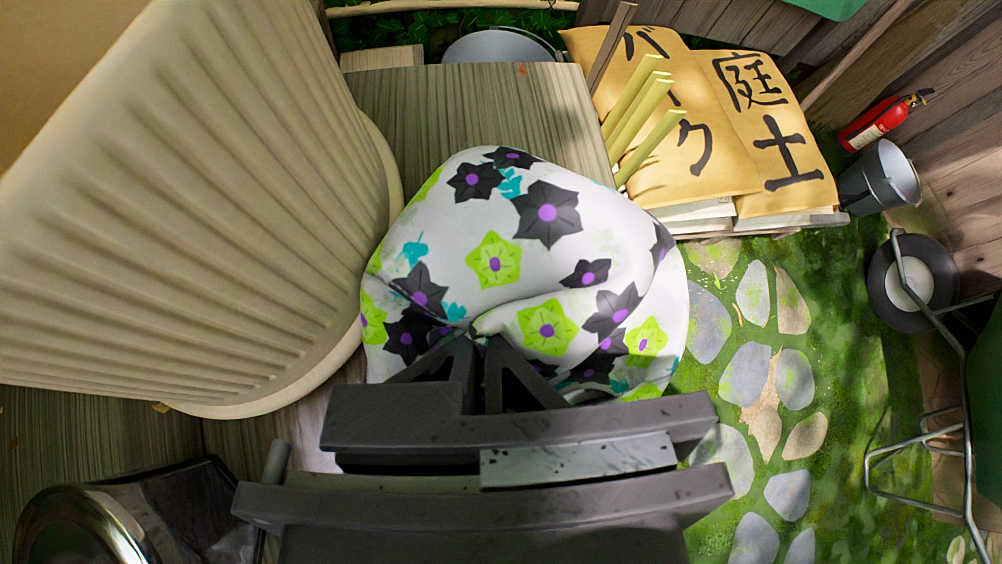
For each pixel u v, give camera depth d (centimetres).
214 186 5.6
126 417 14.2
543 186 12.3
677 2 79.4
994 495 54.0
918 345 116.2
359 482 7.5
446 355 11.3
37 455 12.3
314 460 15.5
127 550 7.0
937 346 106.9
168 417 14.7
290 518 6.1
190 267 5.8
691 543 87.4
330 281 11.4
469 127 20.5
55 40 7.1
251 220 6.9
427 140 19.9
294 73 6.7
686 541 87.4
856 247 120.7
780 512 92.3
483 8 82.8
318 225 9.6
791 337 106.4
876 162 104.4
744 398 99.2
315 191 9.0
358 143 11.6
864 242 123.0
